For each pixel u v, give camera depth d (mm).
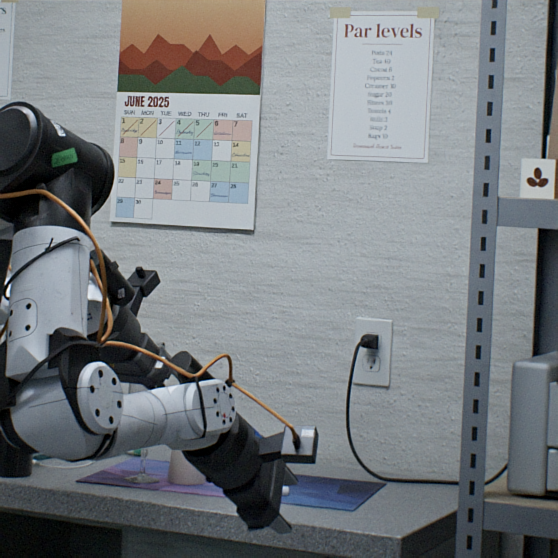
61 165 1900
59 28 3229
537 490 2386
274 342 3011
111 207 3151
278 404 3002
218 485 2134
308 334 2983
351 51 2969
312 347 2979
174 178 3097
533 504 2349
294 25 3019
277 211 3019
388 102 2935
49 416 1829
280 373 3003
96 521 2585
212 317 3065
